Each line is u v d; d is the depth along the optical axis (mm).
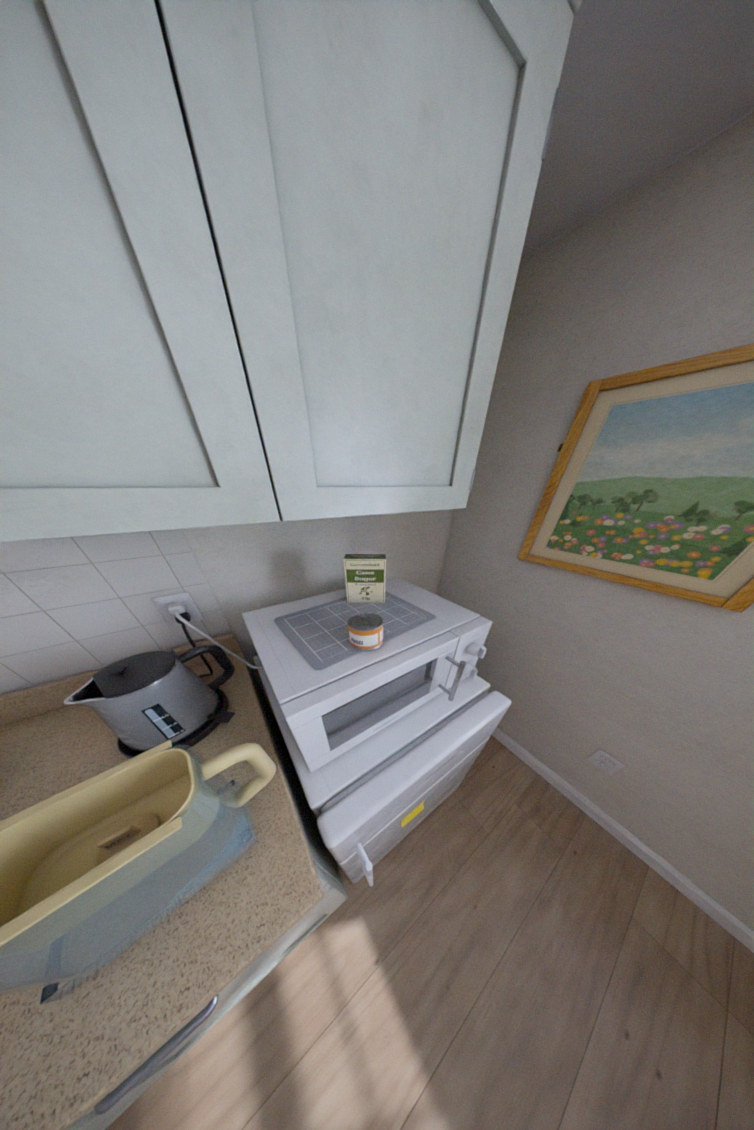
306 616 559
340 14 176
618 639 683
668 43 290
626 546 592
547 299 563
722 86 321
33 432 195
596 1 265
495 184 274
